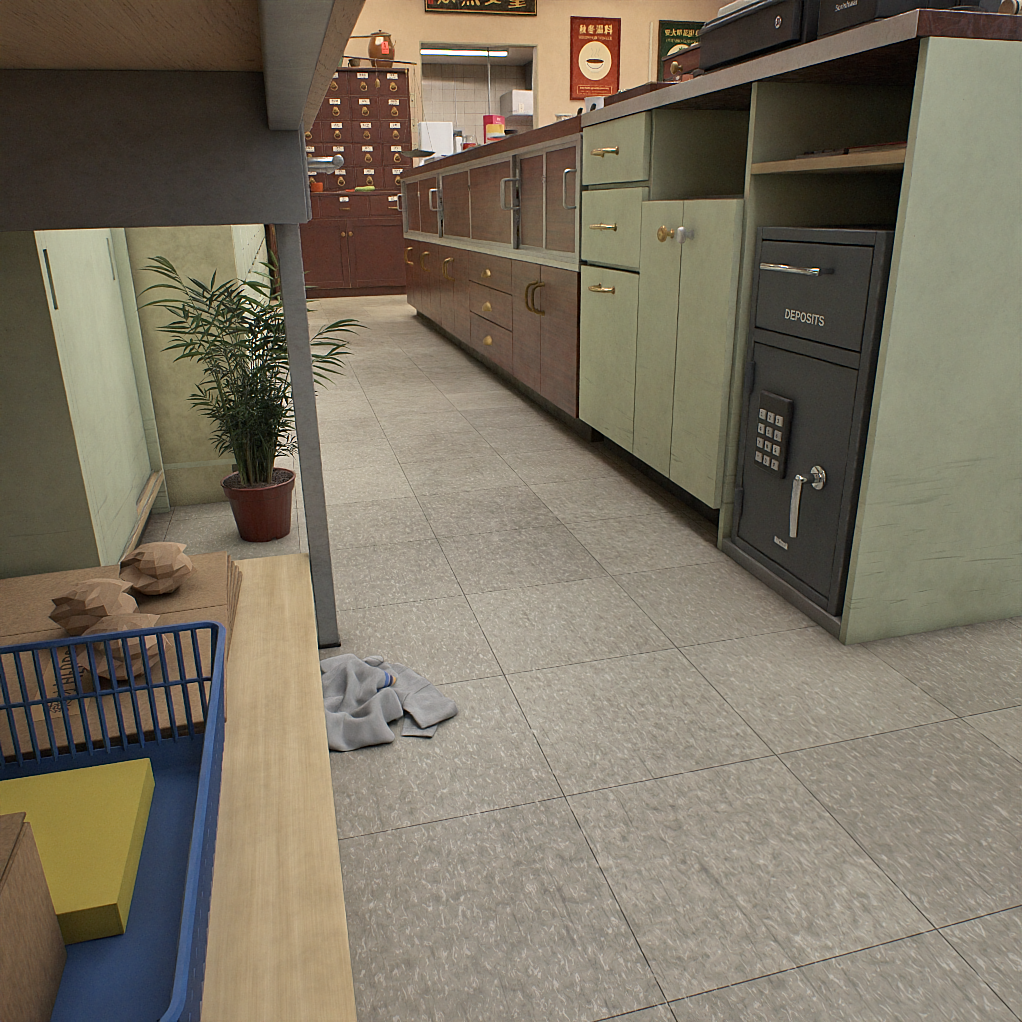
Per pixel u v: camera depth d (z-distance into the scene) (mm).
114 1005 591
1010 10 1126
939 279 1204
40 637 1039
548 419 2914
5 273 1174
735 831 986
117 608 1015
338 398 3300
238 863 725
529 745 1152
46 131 649
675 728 1184
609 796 1049
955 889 894
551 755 1130
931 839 966
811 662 1346
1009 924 848
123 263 1865
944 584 1408
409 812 1028
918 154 1129
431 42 7080
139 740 825
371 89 6815
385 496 2163
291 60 372
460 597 1595
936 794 1039
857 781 1067
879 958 814
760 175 1529
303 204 715
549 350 2745
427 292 4945
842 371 1339
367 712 1179
